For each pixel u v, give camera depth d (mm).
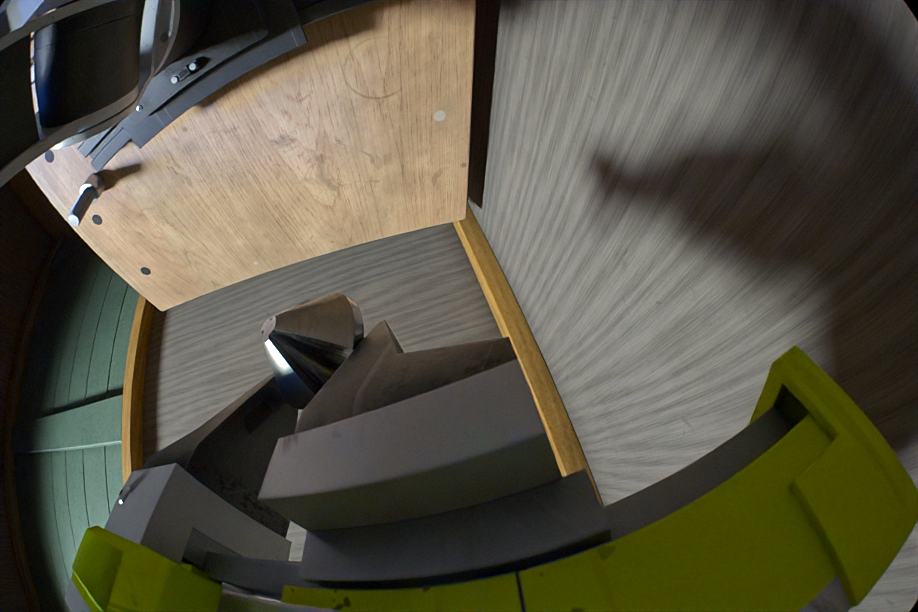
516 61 251
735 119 90
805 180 67
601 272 249
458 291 515
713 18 68
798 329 87
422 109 300
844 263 57
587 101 189
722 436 143
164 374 424
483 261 503
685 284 161
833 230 59
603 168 204
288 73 214
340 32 198
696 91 103
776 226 90
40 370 373
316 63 217
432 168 377
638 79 136
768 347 107
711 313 145
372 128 302
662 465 208
